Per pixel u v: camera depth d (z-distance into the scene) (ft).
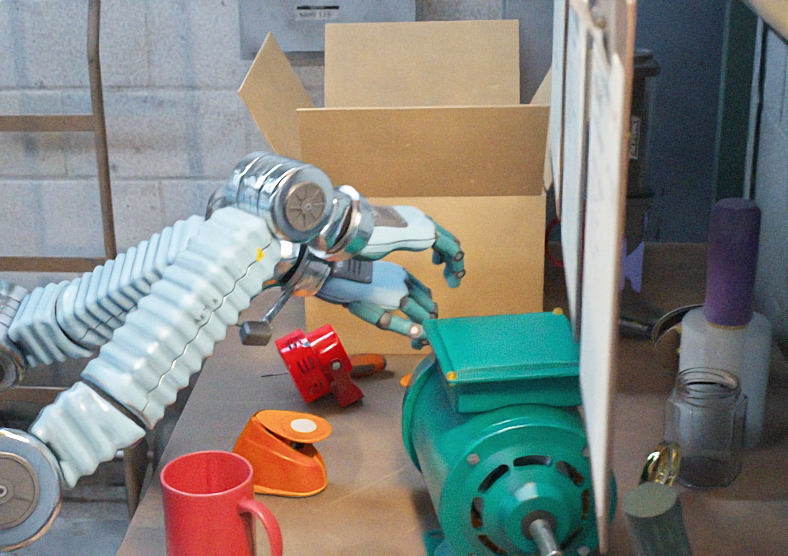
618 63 2.384
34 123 8.929
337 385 4.955
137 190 10.006
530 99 6.441
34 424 3.448
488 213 5.182
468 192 5.140
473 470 3.695
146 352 3.488
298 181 3.605
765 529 4.125
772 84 5.767
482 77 6.272
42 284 10.390
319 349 4.932
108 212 9.057
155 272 4.224
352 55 6.347
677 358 5.064
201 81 9.636
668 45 6.260
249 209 3.659
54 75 9.778
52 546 9.689
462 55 6.295
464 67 6.287
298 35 9.004
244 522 3.904
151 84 9.709
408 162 5.041
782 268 5.522
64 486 3.435
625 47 2.273
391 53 6.330
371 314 4.202
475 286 5.293
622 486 4.396
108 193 9.017
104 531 9.850
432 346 3.906
